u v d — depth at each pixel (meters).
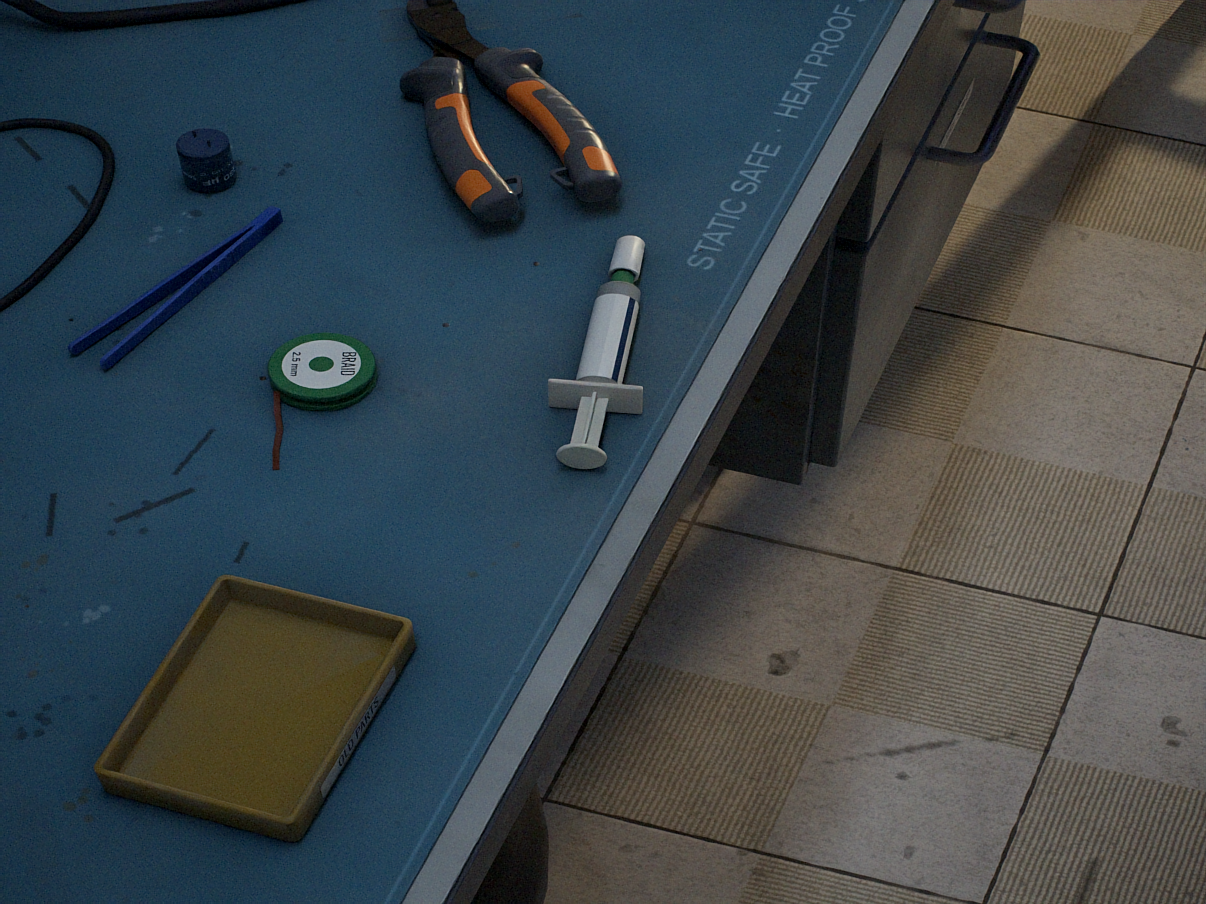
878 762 1.812
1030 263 2.138
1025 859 1.757
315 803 0.904
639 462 1.020
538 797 1.201
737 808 1.787
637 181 1.126
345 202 1.119
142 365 1.055
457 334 1.066
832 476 1.986
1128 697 1.847
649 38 1.191
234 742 0.929
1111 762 1.810
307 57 1.183
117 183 1.128
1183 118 2.259
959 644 1.880
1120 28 2.342
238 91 1.168
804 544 1.942
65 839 0.904
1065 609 1.900
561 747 1.821
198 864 0.898
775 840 1.769
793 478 1.750
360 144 1.143
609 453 1.023
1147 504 1.966
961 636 1.885
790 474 1.746
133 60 1.183
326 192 1.123
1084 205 2.185
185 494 1.010
